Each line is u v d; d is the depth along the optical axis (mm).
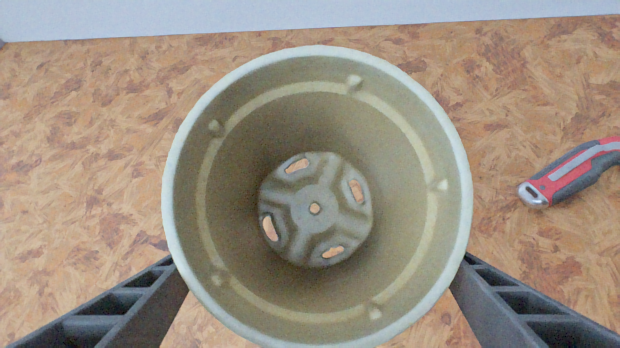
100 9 623
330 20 551
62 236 472
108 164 518
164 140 518
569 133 397
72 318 91
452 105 446
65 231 475
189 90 559
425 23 524
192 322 381
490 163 399
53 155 551
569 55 446
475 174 396
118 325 88
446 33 506
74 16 649
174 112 542
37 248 471
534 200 352
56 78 647
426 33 514
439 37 505
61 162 540
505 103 432
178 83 572
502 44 476
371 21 539
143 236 446
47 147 563
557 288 327
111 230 461
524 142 403
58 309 422
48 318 419
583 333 88
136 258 433
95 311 99
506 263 346
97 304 100
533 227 357
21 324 422
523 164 390
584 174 351
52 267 452
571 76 431
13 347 80
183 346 371
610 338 82
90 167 523
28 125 599
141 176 494
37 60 689
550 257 341
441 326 332
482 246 358
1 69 700
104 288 423
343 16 541
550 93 426
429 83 470
